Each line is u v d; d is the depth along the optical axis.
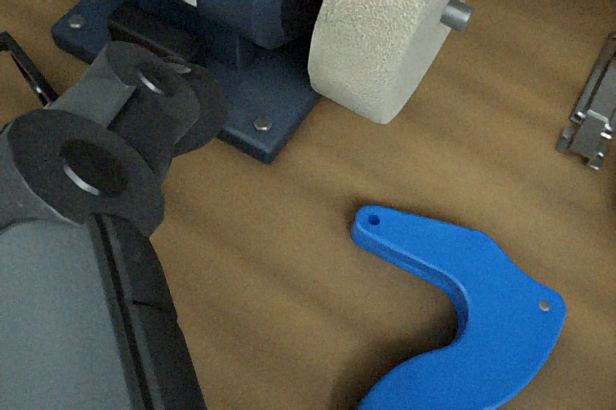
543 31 0.469
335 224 0.380
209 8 0.329
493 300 0.340
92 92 0.072
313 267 0.366
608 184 0.407
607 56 0.458
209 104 0.094
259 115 0.391
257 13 0.312
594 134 0.416
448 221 0.386
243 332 0.345
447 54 0.452
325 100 0.425
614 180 0.409
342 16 0.275
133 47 0.085
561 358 0.350
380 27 0.270
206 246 0.368
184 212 0.377
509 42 0.462
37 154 0.054
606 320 0.362
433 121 0.422
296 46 0.420
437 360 0.322
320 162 0.401
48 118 0.059
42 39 0.434
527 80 0.445
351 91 0.301
